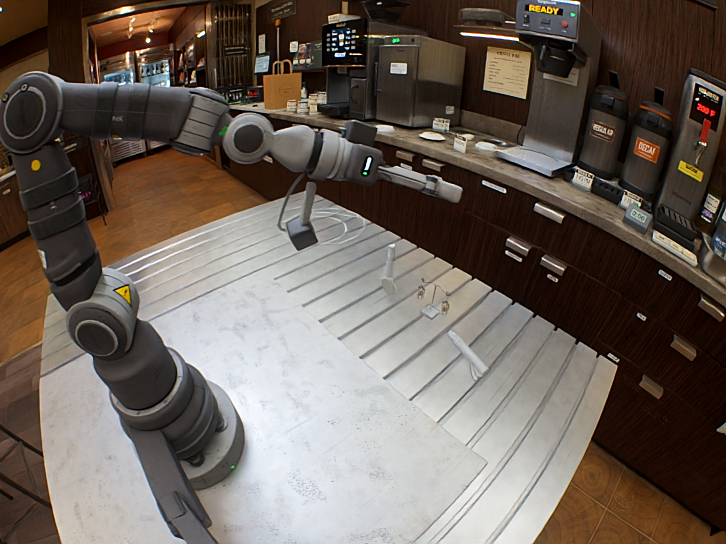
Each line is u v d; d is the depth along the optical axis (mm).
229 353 518
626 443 830
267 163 2468
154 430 266
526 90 1244
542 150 1138
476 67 1391
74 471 278
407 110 1335
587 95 901
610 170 926
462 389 496
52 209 150
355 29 1229
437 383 507
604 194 854
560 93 959
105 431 352
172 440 276
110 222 2589
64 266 168
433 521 309
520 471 369
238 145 217
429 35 1488
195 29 2902
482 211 1078
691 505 546
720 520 391
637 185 832
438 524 317
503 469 375
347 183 1621
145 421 252
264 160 2493
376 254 816
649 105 677
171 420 275
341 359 524
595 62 844
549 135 1083
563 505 830
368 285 713
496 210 1030
